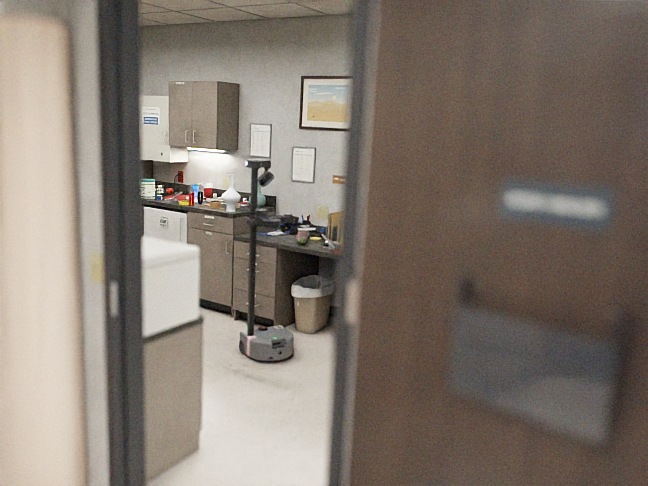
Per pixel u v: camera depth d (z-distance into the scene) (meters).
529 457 1.269
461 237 1.307
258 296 4.765
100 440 2.342
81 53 2.067
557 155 1.154
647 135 1.050
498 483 1.324
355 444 1.582
